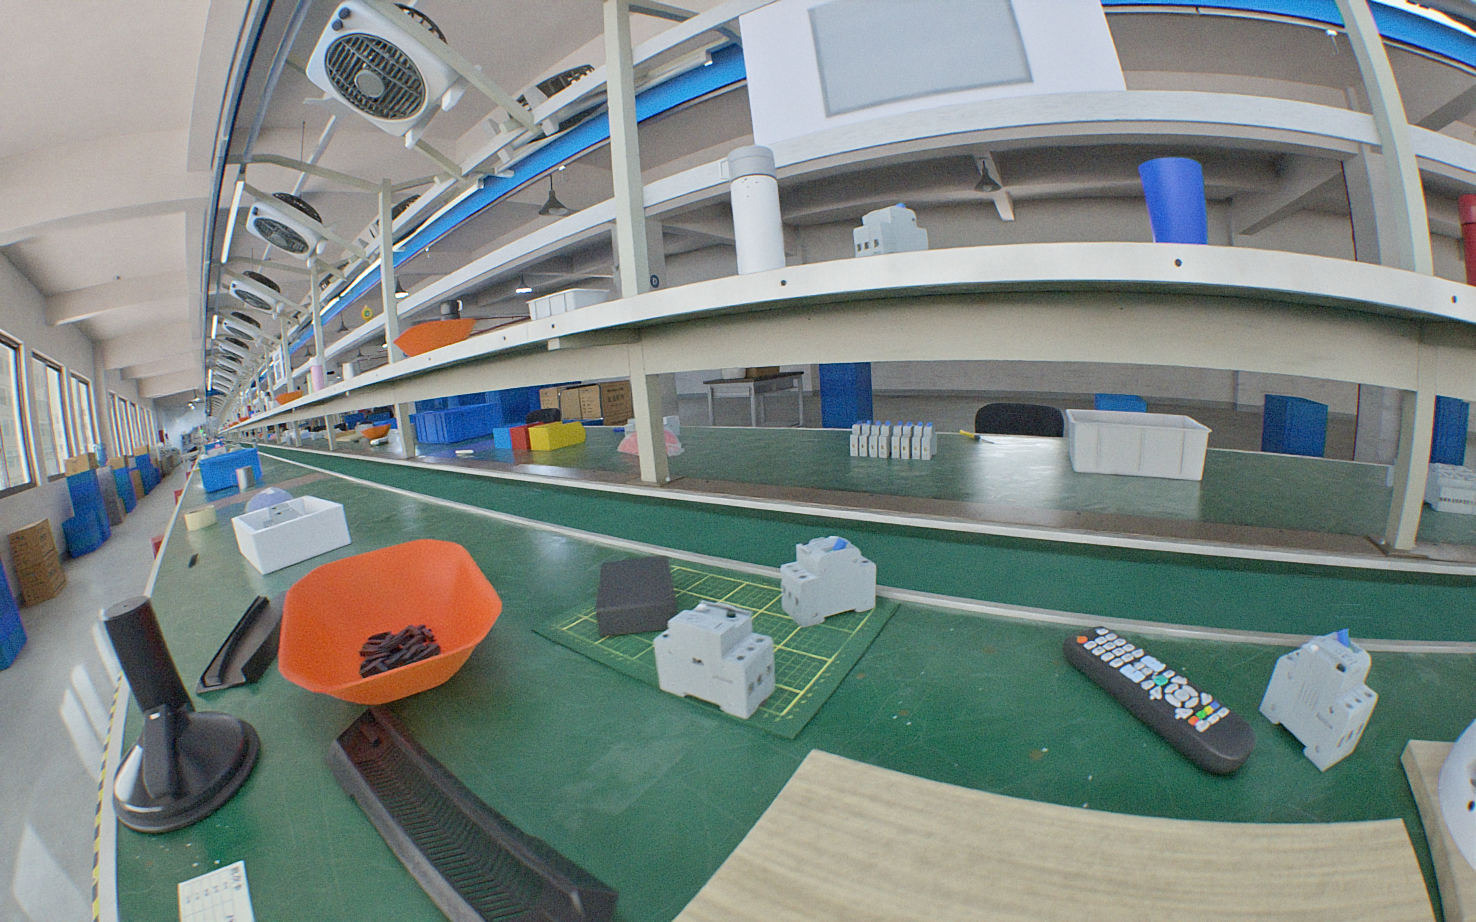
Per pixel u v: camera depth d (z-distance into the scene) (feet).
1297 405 7.508
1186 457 2.383
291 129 9.805
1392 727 0.407
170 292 15.596
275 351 12.172
